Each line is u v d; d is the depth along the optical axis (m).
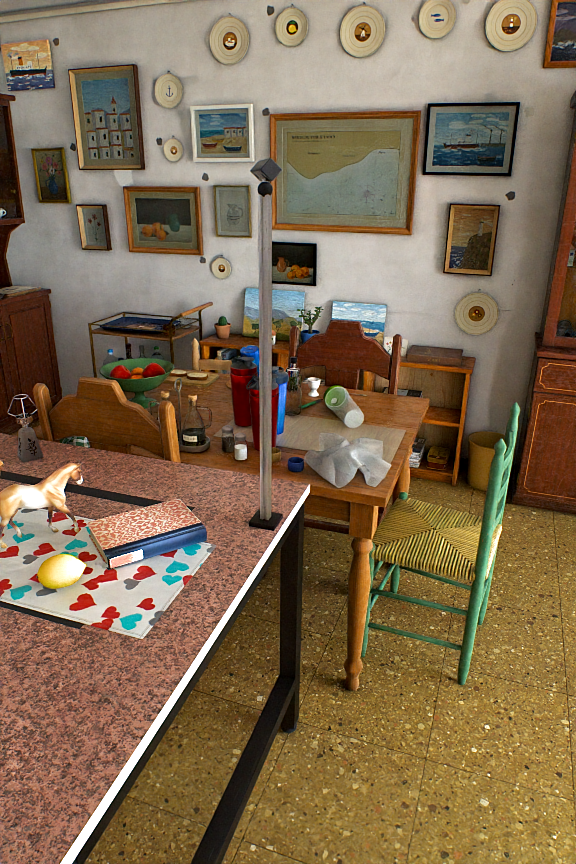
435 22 2.749
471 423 3.389
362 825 1.539
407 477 2.396
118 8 3.212
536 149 2.804
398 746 1.763
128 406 1.708
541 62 2.672
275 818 1.555
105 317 3.976
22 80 3.547
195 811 1.570
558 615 2.306
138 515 1.309
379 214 3.148
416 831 1.524
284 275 3.445
